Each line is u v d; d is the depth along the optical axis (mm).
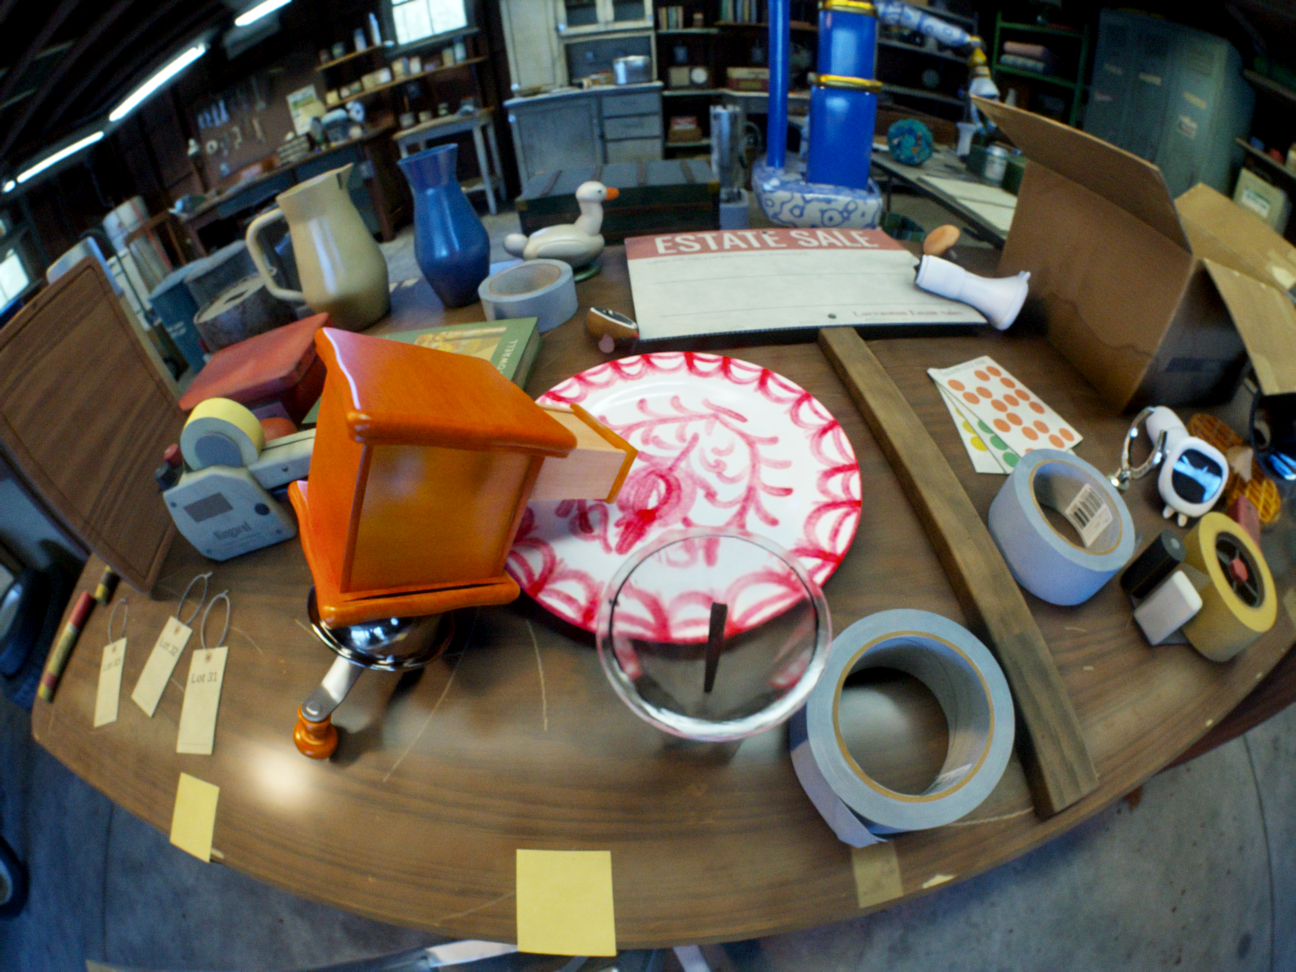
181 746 204
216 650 260
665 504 326
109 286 248
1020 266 493
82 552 821
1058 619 246
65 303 193
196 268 1780
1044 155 360
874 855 177
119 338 270
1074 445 350
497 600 241
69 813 488
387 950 550
